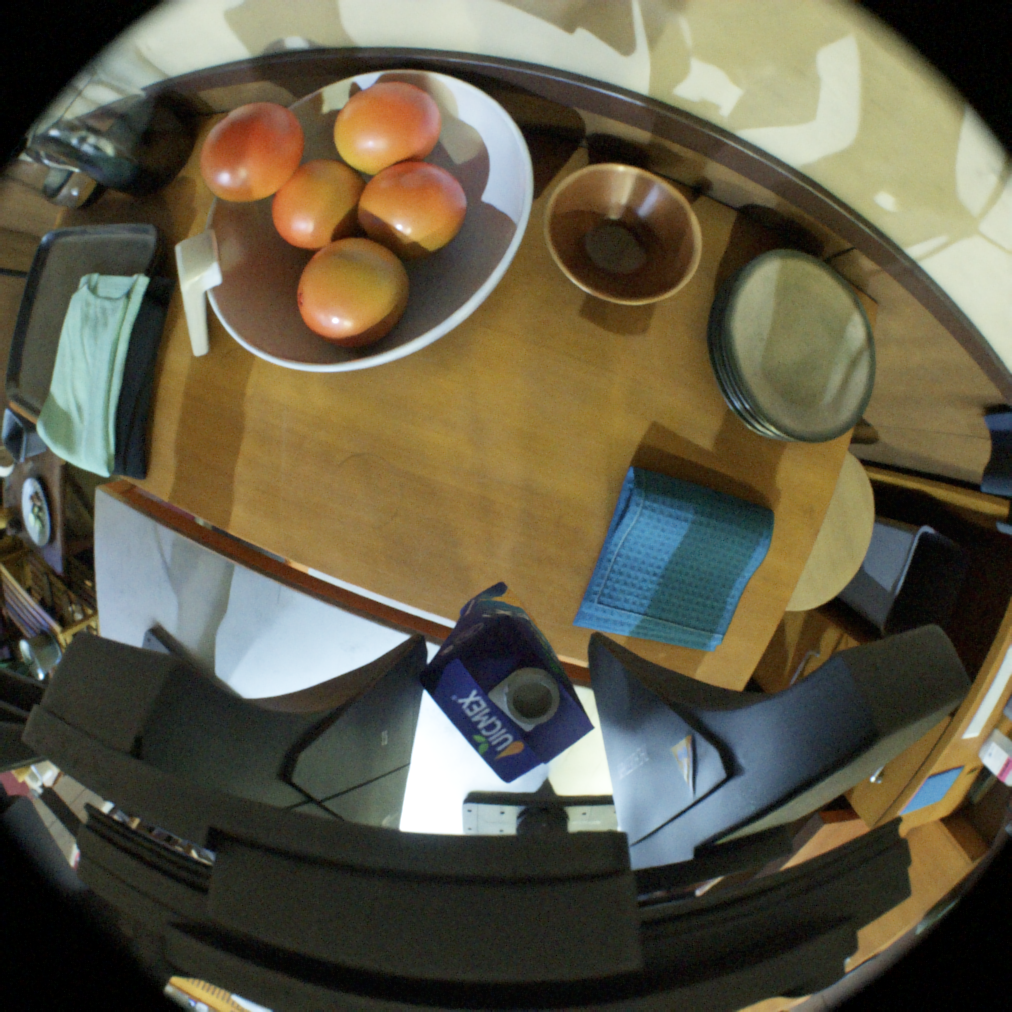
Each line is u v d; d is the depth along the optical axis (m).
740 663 0.397
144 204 0.317
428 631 0.443
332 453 0.368
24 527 0.962
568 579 0.383
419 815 0.470
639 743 0.087
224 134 0.175
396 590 0.389
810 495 0.364
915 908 0.366
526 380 0.354
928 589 0.918
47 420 0.315
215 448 0.369
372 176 0.308
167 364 0.354
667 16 0.129
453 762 0.449
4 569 0.877
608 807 0.448
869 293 0.322
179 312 0.345
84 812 0.174
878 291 0.308
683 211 0.276
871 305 0.326
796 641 1.077
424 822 0.472
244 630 0.426
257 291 0.297
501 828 0.458
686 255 0.286
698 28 0.130
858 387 0.292
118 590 0.427
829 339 0.293
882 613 0.822
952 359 0.312
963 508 0.704
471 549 0.380
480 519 0.375
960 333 0.249
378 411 0.361
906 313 0.307
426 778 0.455
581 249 0.313
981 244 0.142
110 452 0.333
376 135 0.220
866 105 0.117
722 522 0.347
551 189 0.322
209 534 0.445
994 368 0.244
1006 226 0.104
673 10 0.122
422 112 0.222
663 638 0.389
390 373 0.355
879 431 0.725
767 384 0.302
